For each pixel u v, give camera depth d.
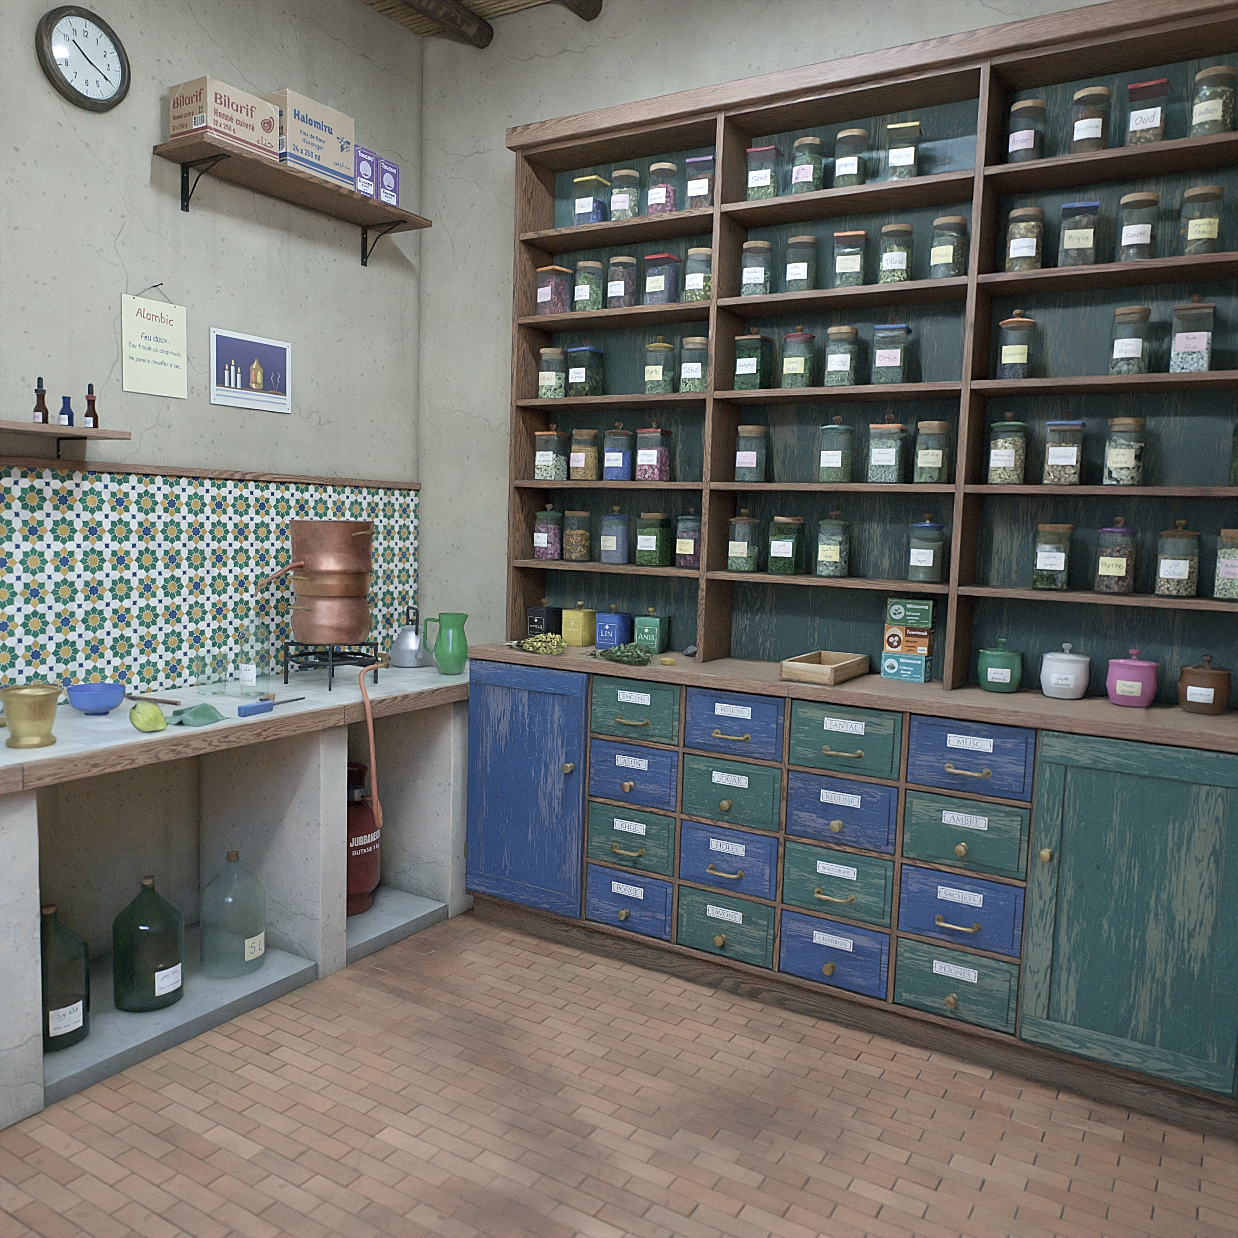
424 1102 2.328
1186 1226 1.989
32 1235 1.868
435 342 3.769
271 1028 2.636
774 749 2.759
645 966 3.066
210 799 3.115
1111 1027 2.351
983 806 2.488
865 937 2.660
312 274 3.367
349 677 3.342
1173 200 2.520
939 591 2.687
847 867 2.671
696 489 3.087
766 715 2.765
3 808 2.124
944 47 2.563
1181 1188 2.105
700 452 3.231
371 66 3.514
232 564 3.172
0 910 2.134
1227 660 2.523
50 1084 2.266
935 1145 2.226
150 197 2.866
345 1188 2.024
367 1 3.457
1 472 2.569
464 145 3.643
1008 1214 2.008
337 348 3.481
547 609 3.409
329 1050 2.539
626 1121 2.279
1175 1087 2.307
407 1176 2.078
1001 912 2.478
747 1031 2.698
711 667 2.974
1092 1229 1.974
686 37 3.173
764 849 2.793
